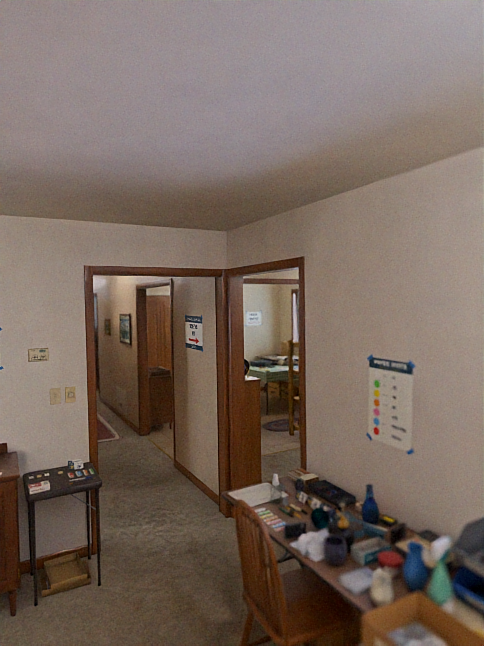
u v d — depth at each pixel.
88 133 1.568
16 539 2.582
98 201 2.588
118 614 2.624
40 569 3.085
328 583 1.723
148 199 2.559
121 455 5.410
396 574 1.748
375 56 1.105
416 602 1.494
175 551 3.287
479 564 1.520
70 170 1.990
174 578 2.962
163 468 4.953
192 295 4.415
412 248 2.079
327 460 2.670
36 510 3.075
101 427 6.650
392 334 2.200
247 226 3.418
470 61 1.135
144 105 1.355
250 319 9.117
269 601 1.874
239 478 3.790
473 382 1.833
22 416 3.018
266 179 2.185
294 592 2.101
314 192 2.457
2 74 1.162
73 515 3.194
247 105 1.366
